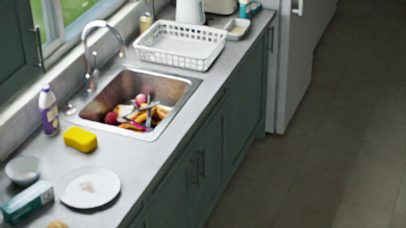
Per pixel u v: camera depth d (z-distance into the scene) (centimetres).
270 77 406.3
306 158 411.3
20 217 235.5
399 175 395.0
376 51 522.6
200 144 312.9
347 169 401.3
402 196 379.1
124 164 262.9
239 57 331.9
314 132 433.8
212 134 329.1
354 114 450.0
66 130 282.9
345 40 538.5
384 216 365.7
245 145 387.9
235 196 383.6
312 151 417.0
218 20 366.7
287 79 405.1
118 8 342.7
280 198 381.2
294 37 400.5
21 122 273.6
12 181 255.1
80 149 269.3
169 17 371.1
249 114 385.2
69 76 302.1
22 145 274.6
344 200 378.1
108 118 311.0
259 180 395.0
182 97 302.0
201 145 314.5
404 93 470.7
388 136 428.1
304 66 445.2
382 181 390.9
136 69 323.7
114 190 248.3
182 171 297.5
